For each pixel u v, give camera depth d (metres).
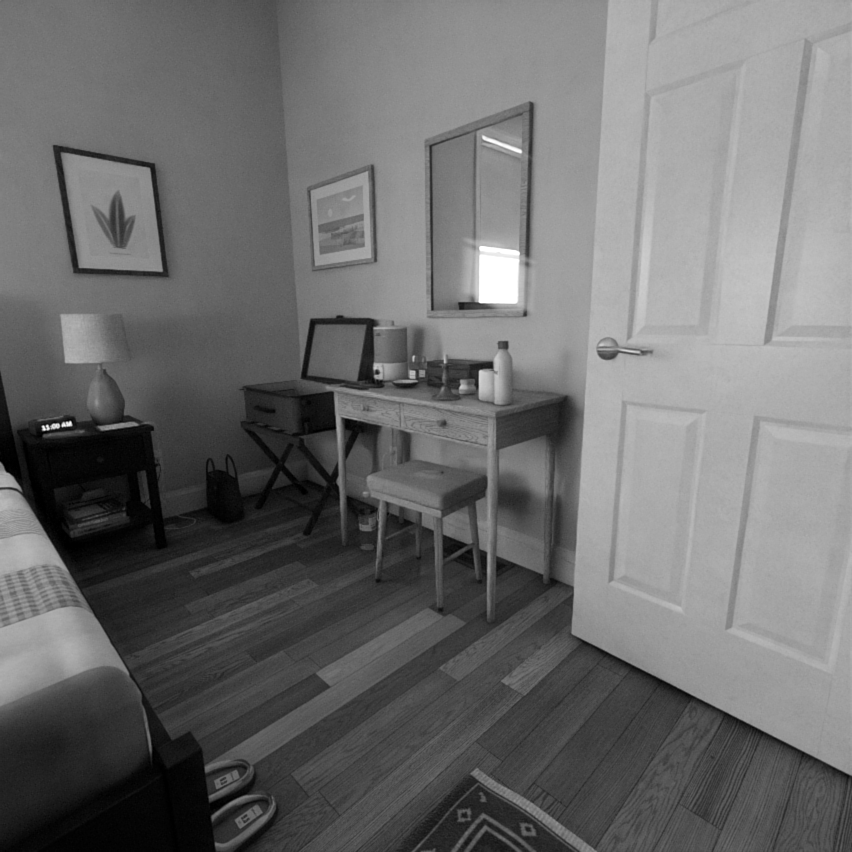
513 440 1.644
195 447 2.738
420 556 2.175
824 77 0.973
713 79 1.111
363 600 1.866
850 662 1.089
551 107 1.699
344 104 2.438
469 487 1.783
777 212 1.058
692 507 1.291
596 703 1.356
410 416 1.840
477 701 1.369
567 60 1.634
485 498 2.206
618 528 1.457
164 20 2.344
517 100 1.783
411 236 2.264
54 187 2.152
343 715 1.328
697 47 1.118
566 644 1.600
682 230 1.202
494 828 1.021
